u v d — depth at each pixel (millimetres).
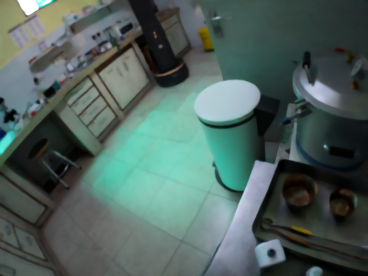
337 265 185
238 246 316
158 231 1282
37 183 2058
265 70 1031
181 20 3293
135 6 2011
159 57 2478
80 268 1236
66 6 2104
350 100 355
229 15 887
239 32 936
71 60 2367
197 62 3032
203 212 1265
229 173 1135
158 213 1392
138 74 2726
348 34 610
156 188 1571
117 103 2519
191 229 1207
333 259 217
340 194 277
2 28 1522
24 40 1791
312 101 426
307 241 256
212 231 1143
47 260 1275
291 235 286
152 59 3184
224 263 303
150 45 2348
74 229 1554
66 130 2113
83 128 2054
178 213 1332
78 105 2077
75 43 2355
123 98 2585
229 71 1167
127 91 2620
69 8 2148
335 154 403
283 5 706
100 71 2231
